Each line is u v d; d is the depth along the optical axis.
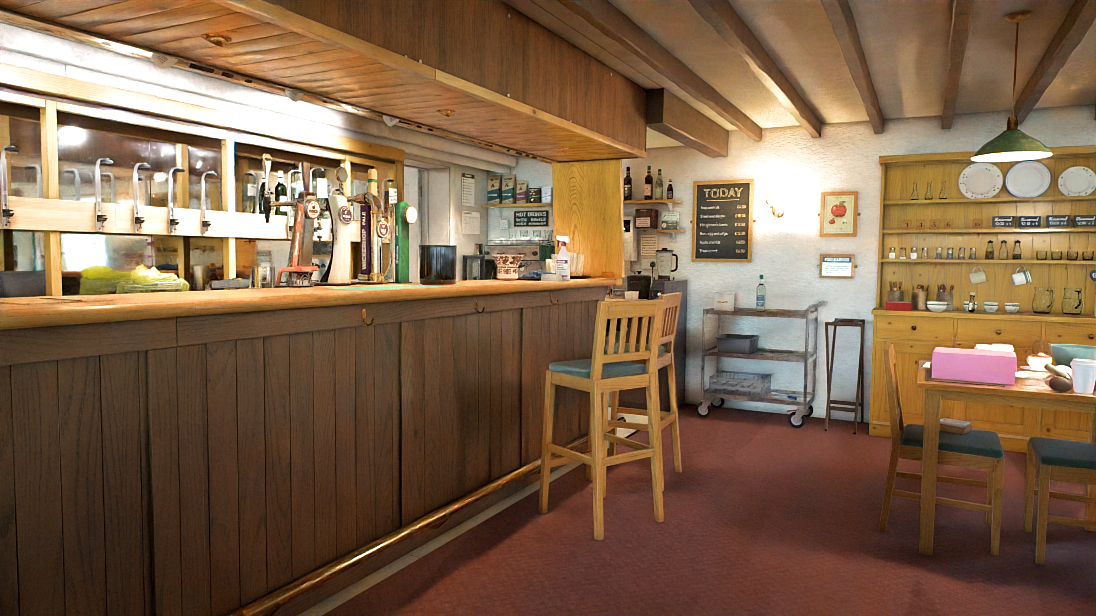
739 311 5.530
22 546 1.735
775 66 3.941
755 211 5.921
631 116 4.356
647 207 6.348
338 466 2.672
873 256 5.528
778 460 4.513
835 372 5.698
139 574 2.001
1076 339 4.591
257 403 2.334
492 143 4.107
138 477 1.987
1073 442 3.152
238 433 2.274
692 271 6.187
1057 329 4.635
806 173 5.723
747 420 5.636
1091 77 4.163
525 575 2.838
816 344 5.710
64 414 1.809
